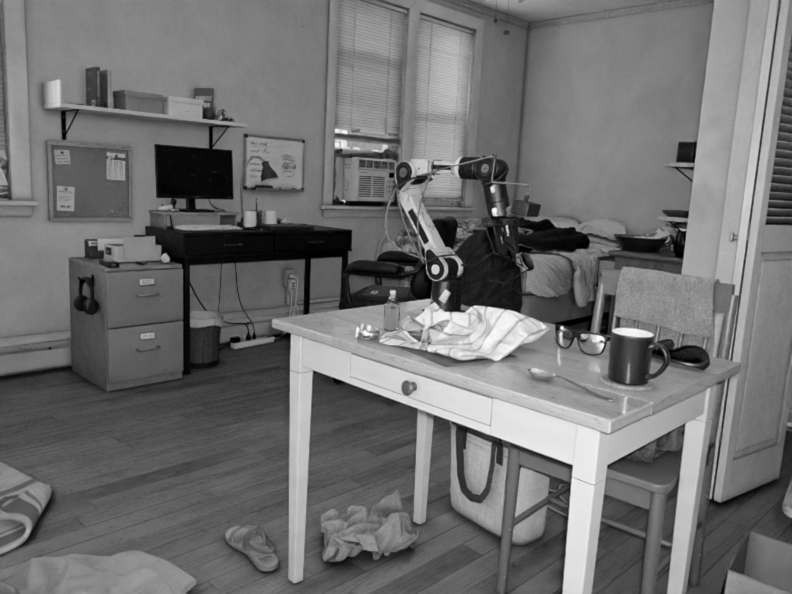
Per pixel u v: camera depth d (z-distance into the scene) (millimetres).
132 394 3353
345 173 5004
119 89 3746
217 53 4128
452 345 1505
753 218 2294
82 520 2130
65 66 3533
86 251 3637
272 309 4685
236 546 2002
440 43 5533
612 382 1291
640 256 3313
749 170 2289
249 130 4366
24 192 3468
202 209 4002
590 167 5969
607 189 5872
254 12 4264
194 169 3914
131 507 2228
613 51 5733
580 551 1192
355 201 5085
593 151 5936
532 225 4985
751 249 2305
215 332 3878
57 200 3591
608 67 5776
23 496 2162
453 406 1382
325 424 3074
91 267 3393
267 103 4430
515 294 4139
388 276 3453
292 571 1848
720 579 1978
